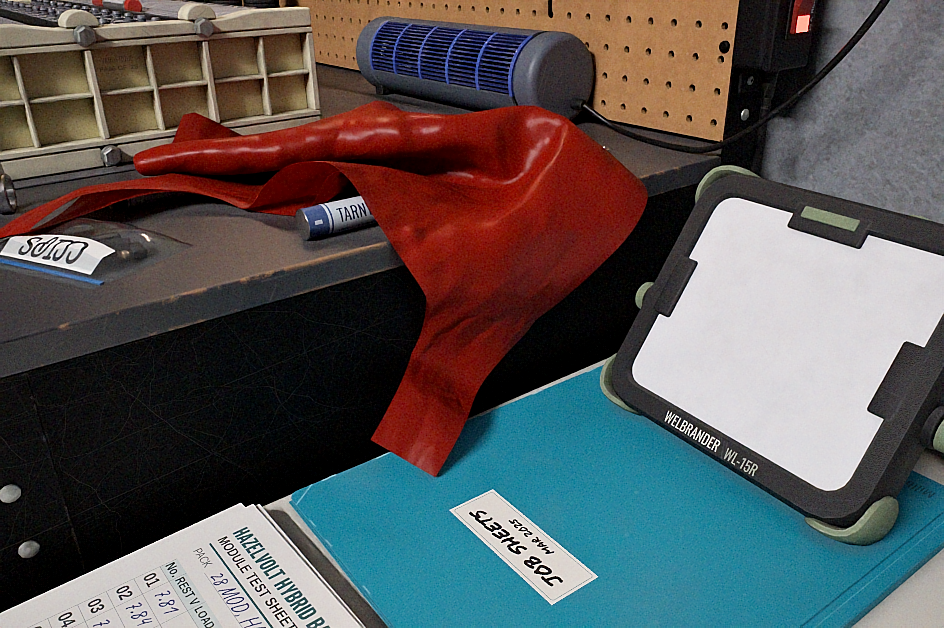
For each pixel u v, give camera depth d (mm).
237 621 347
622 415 505
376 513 421
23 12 845
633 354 500
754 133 638
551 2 754
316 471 477
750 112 625
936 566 386
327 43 1134
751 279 457
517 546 395
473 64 827
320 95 913
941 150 560
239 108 681
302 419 458
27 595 388
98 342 368
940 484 435
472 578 376
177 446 413
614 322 611
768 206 464
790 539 397
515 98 714
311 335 442
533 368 570
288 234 465
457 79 771
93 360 371
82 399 374
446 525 411
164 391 398
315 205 455
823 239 433
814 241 436
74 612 353
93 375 373
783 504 422
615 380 503
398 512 422
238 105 679
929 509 416
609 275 588
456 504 427
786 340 430
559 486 440
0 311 370
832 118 618
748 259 463
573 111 728
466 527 410
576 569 380
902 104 573
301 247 444
